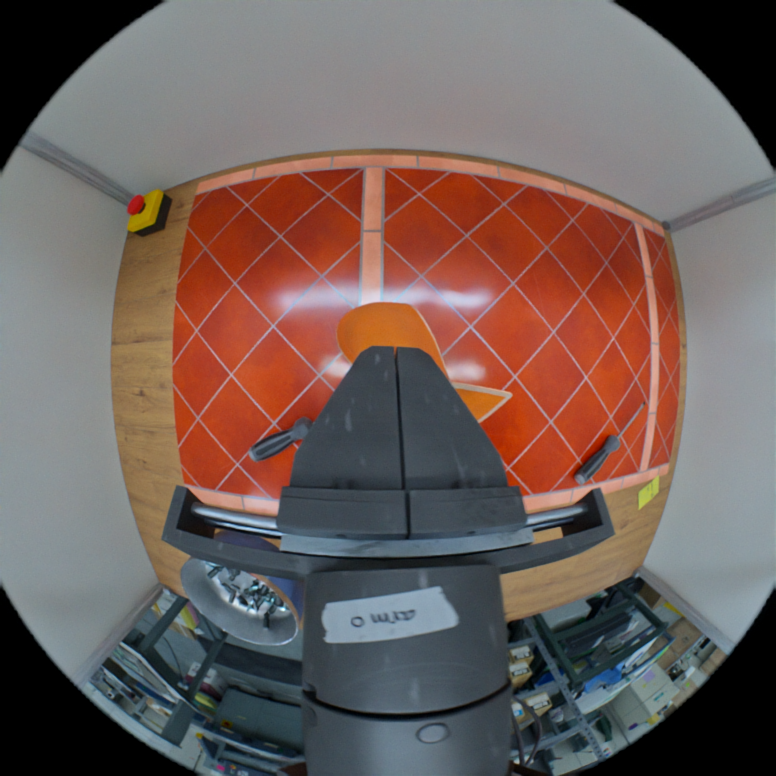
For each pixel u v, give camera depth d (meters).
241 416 0.395
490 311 0.393
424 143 0.360
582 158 0.308
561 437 0.405
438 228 0.386
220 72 0.150
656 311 0.397
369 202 0.382
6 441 0.103
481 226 0.386
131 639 0.498
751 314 0.188
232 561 0.062
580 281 0.393
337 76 0.209
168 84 0.126
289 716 1.178
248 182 0.375
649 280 0.394
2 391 0.104
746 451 0.199
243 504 0.403
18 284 0.119
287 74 0.190
